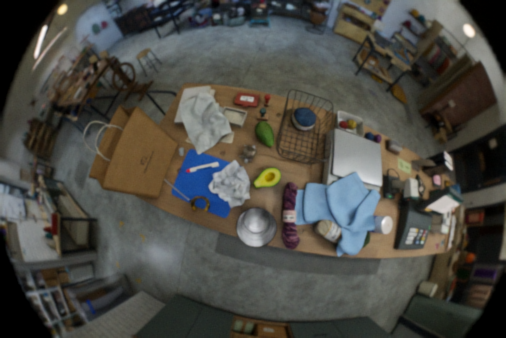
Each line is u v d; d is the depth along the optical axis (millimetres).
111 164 290
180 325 700
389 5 943
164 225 1367
